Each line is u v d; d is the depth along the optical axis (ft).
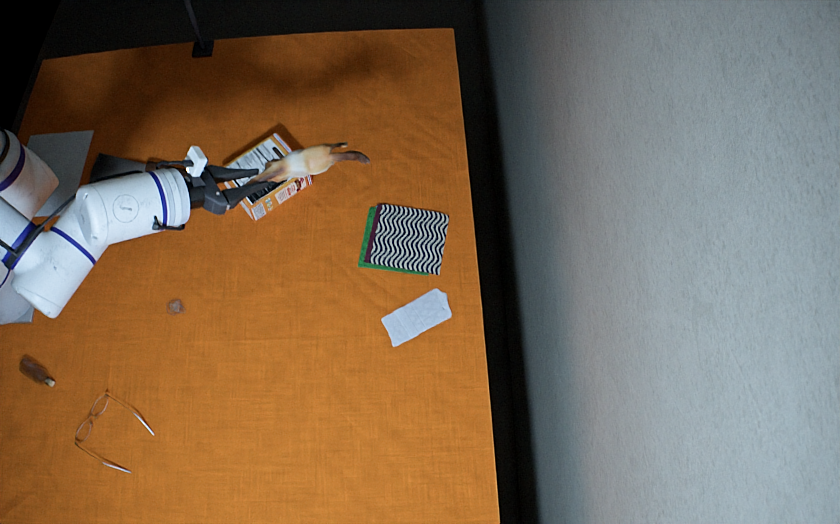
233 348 4.815
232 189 3.657
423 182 5.462
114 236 3.177
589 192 4.116
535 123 5.740
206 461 4.449
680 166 2.686
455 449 4.536
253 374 4.734
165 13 9.853
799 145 1.773
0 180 4.133
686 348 2.664
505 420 7.210
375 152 5.583
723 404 2.310
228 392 4.670
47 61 6.064
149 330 4.856
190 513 4.286
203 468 4.427
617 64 3.438
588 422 4.195
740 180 2.163
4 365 4.685
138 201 3.201
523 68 6.198
